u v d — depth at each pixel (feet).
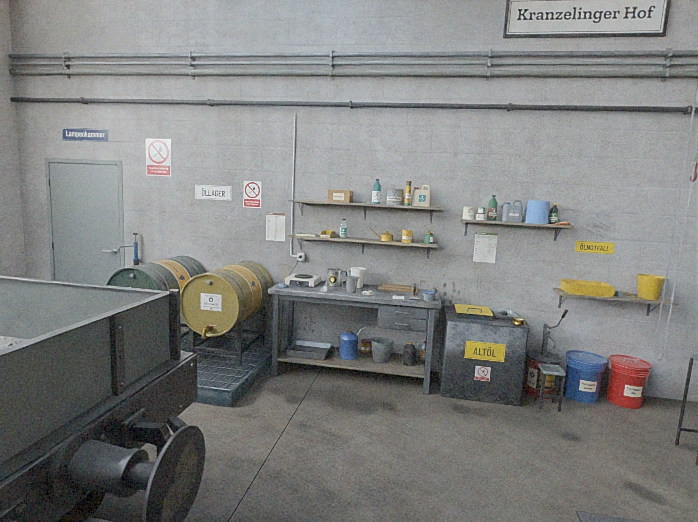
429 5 13.114
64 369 5.224
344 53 13.531
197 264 15.328
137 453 5.036
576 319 13.642
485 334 12.312
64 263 16.621
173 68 14.786
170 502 4.699
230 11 14.180
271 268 15.180
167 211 15.568
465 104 13.095
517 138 13.205
